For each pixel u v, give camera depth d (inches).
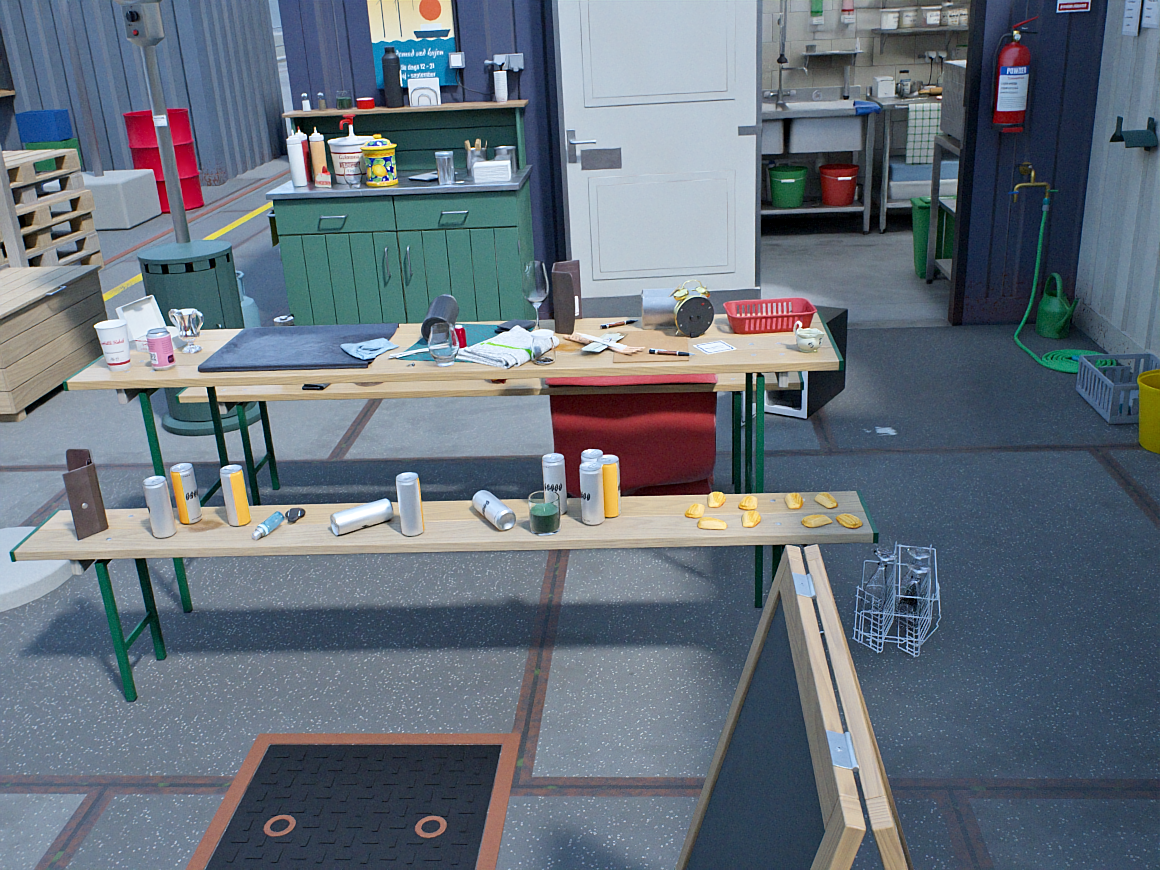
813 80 328.66
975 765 104.40
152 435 129.52
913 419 185.52
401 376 124.26
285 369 126.78
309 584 143.39
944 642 123.70
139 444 192.87
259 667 126.00
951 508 154.27
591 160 220.33
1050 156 219.20
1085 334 223.03
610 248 226.66
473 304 214.61
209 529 116.74
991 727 109.49
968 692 114.96
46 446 194.25
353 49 220.69
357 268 213.53
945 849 94.64
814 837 47.88
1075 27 210.98
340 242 211.88
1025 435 176.83
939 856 93.93
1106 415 179.63
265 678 123.88
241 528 116.62
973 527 148.72
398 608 136.62
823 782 47.55
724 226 225.45
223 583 144.80
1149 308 193.49
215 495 171.07
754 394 151.48
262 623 134.94
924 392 197.09
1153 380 171.76
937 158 253.74
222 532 115.96
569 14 210.46
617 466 112.68
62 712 119.80
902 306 248.09
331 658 126.98
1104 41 210.45
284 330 140.94
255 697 120.58
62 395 219.92
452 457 180.35
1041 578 135.50
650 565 143.50
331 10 218.94
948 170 314.66
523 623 131.91
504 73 215.57
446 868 95.46
